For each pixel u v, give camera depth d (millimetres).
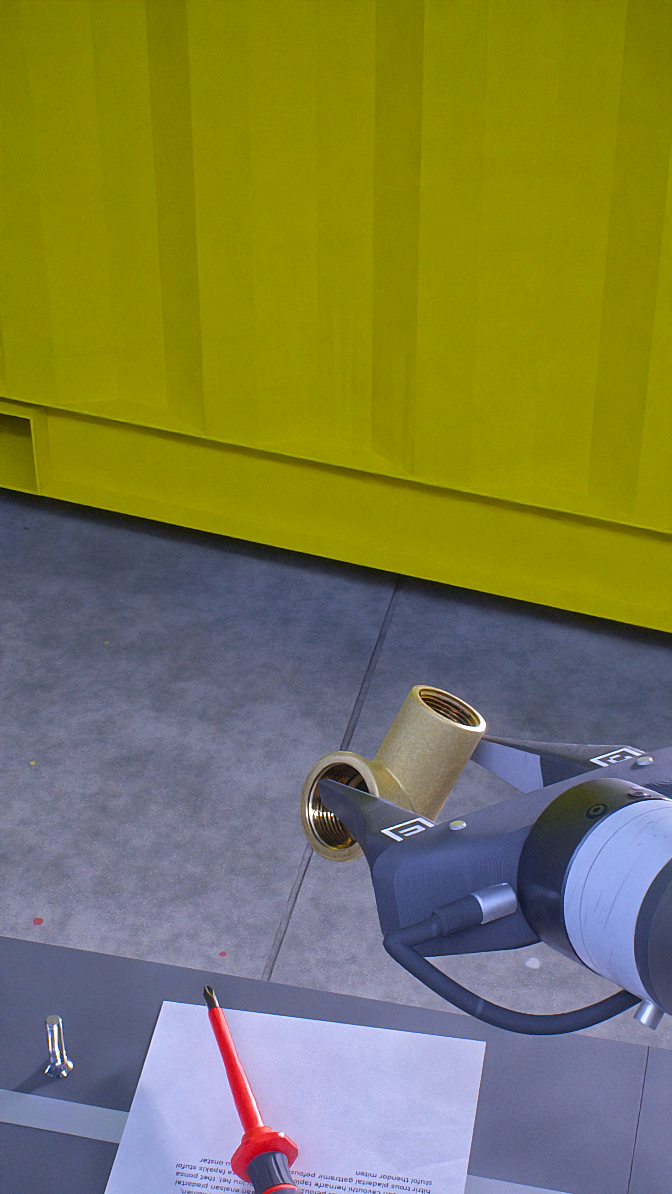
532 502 2620
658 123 2296
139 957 2376
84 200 2636
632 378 2488
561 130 2370
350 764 861
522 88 2339
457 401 2580
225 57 2426
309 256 2575
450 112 2365
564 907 713
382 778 861
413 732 862
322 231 2554
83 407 2796
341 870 2483
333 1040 1103
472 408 2578
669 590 2678
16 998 1128
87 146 2594
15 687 2749
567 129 2367
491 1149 1049
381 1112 1066
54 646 2815
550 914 722
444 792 872
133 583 2924
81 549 2987
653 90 2282
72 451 2896
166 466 2853
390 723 2690
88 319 2734
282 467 2784
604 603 2708
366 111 2442
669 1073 1086
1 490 3103
